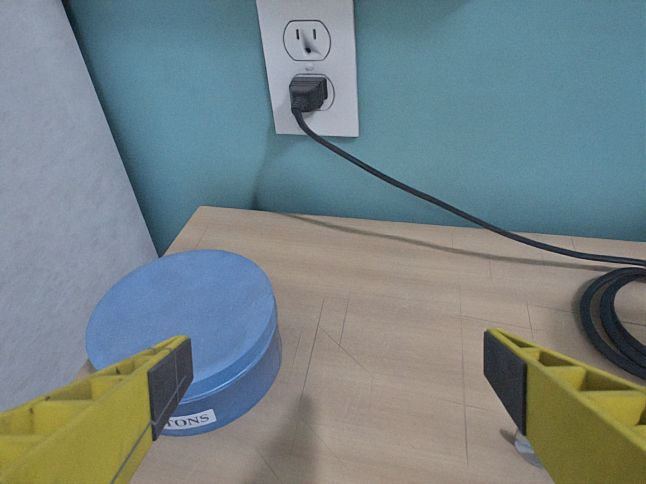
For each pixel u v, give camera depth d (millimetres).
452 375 310
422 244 408
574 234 418
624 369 296
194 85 418
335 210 464
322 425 291
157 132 458
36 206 378
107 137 447
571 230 416
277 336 318
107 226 458
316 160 435
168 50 404
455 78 362
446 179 415
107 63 425
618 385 100
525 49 338
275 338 312
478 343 327
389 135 403
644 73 330
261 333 285
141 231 510
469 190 416
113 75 431
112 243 467
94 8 397
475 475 262
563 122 362
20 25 350
